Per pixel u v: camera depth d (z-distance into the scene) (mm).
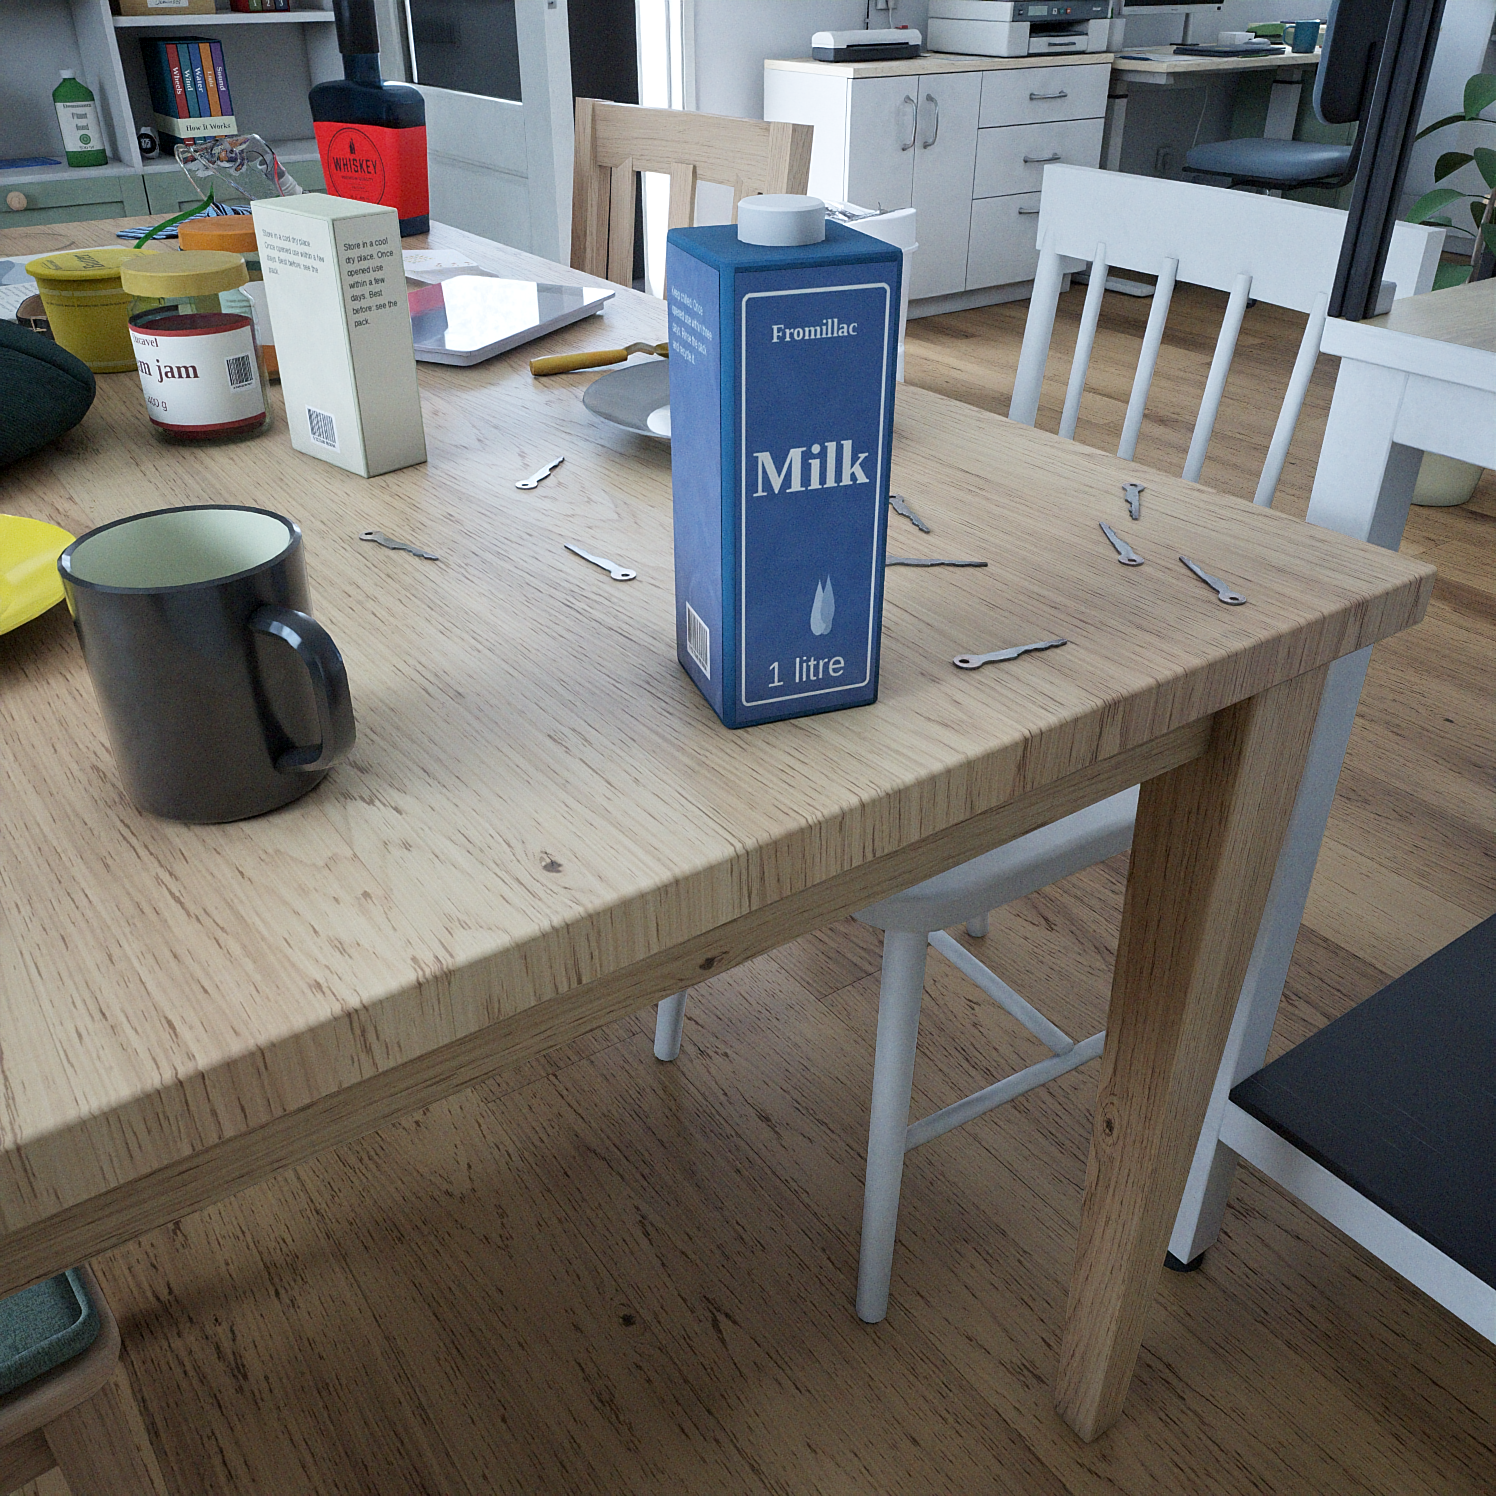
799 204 489
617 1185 1307
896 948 1017
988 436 897
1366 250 790
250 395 875
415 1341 1161
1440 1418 1101
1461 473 2846
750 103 4151
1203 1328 1173
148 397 869
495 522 762
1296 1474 1061
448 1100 1403
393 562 713
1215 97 5307
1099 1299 1002
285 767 492
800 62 3930
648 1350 1154
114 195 2967
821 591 542
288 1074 411
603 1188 1304
